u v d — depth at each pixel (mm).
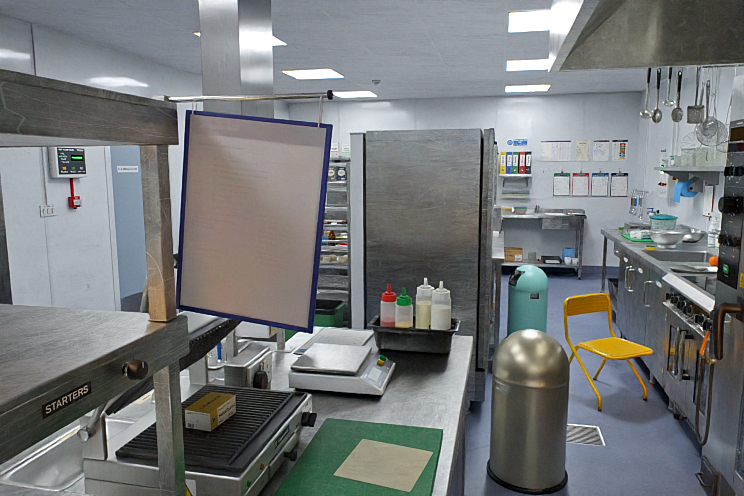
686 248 4633
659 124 6844
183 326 879
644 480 2809
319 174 822
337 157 8710
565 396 2696
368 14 3852
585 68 3682
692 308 3051
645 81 6897
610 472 2884
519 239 8434
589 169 8076
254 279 869
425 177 3387
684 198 5832
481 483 2787
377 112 8659
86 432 1048
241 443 1122
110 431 1480
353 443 1297
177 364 883
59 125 622
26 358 690
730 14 3494
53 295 4329
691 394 3009
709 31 3532
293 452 1199
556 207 8251
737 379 2009
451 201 3371
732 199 2077
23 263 4050
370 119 8699
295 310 860
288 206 840
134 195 5370
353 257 3561
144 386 1071
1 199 3852
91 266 4727
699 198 5391
